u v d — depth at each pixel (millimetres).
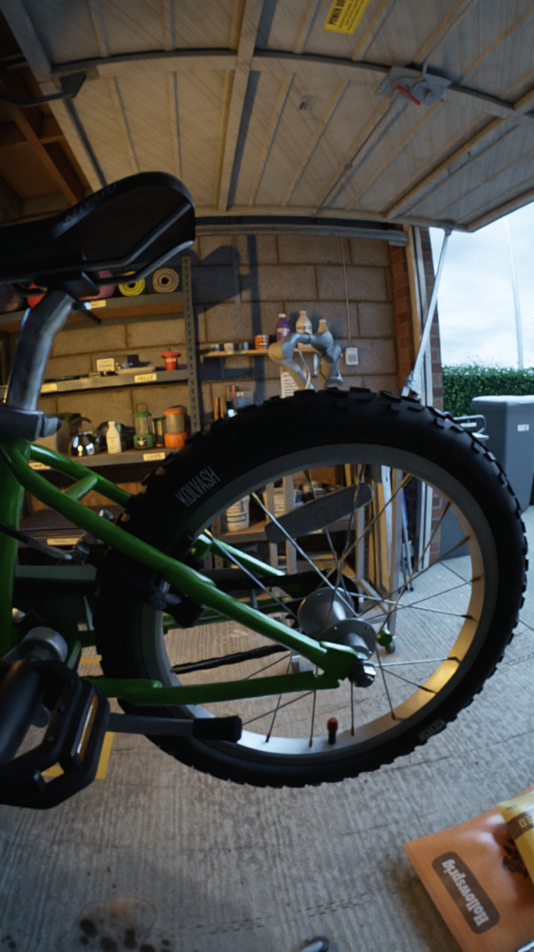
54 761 128
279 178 1607
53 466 300
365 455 293
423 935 455
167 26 648
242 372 2307
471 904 461
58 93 749
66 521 1962
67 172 1707
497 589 332
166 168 1435
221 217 2149
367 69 822
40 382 264
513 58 673
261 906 597
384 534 1963
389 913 536
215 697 255
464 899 482
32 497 2239
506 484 311
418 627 1806
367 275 2317
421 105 1007
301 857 740
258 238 2198
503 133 1080
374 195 1773
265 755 326
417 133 1177
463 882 523
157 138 1202
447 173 1416
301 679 260
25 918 467
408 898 568
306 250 2246
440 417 296
